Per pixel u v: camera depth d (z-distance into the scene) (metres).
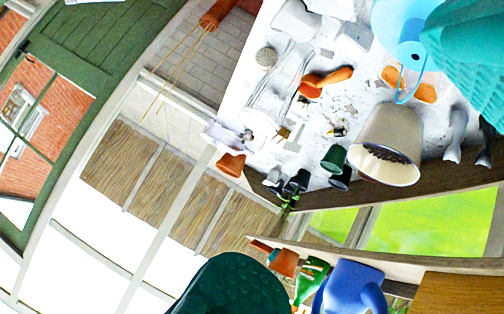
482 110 0.051
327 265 0.869
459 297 0.303
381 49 0.519
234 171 1.425
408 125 0.594
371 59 0.557
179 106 1.724
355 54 0.492
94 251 1.450
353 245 1.050
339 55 0.597
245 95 0.967
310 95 0.729
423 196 0.692
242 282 0.077
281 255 1.056
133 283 1.463
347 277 0.600
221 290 0.071
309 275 0.866
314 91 0.728
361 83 0.638
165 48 1.741
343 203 1.105
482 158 0.449
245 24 1.897
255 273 0.082
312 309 0.685
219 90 1.765
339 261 0.658
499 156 0.481
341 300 0.578
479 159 0.454
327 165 0.985
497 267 0.251
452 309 0.302
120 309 1.412
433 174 0.690
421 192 0.703
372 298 0.530
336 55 0.602
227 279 0.075
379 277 0.574
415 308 0.369
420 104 0.585
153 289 1.486
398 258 0.450
